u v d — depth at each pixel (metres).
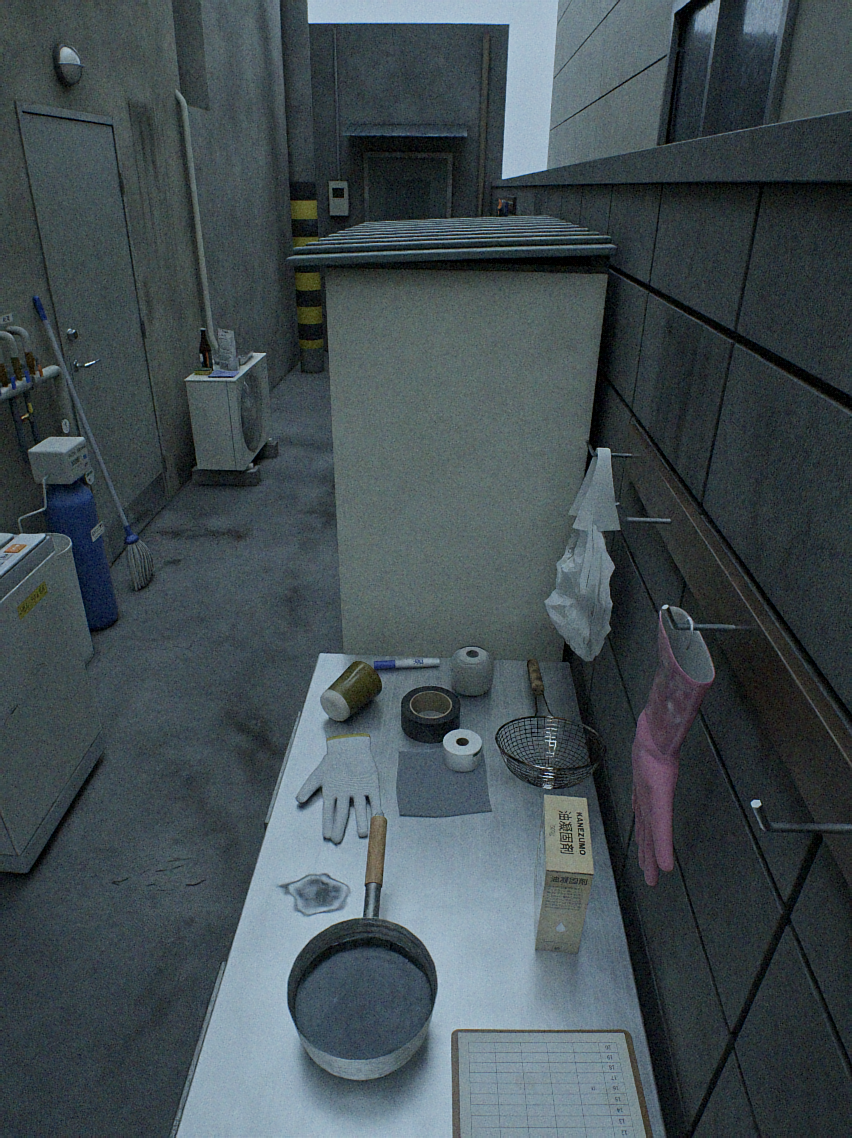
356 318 1.352
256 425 4.677
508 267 1.297
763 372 0.679
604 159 1.425
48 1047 1.583
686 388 0.912
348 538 1.572
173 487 4.422
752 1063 0.635
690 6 2.627
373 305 1.339
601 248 1.239
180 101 4.162
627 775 1.146
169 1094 1.507
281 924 1.017
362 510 1.539
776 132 0.630
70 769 2.173
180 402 4.481
